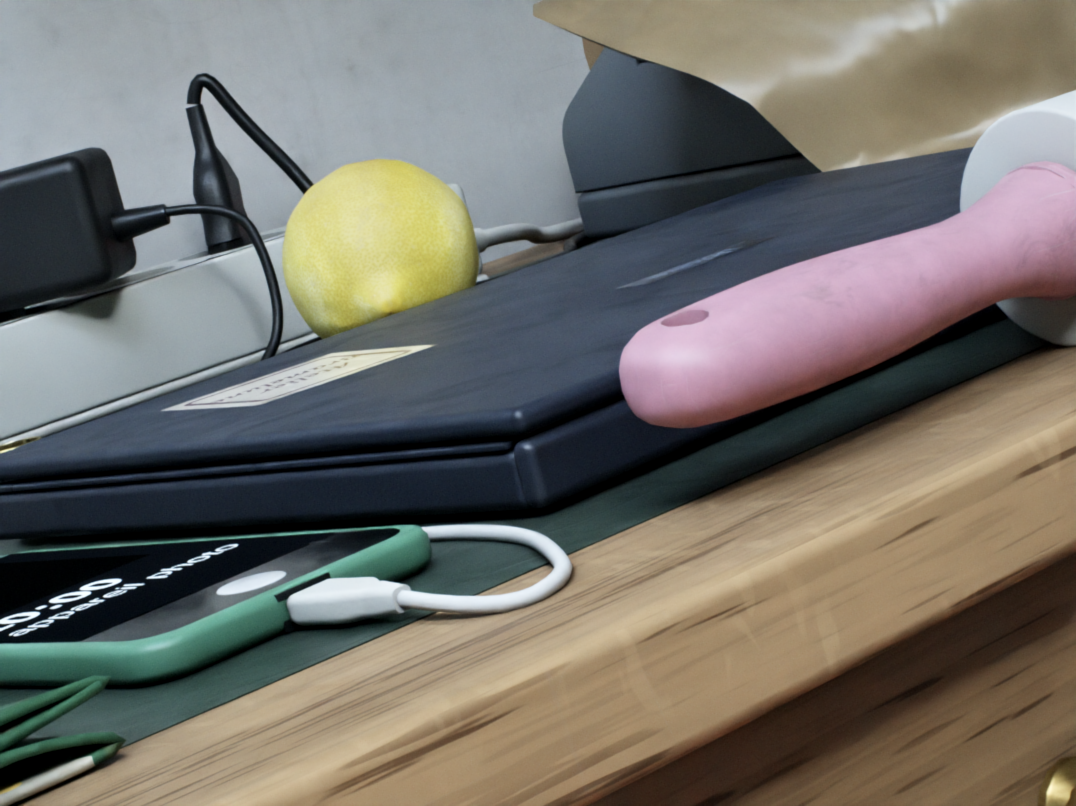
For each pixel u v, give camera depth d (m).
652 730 0.457
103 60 1.074
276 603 0.512
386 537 0.538
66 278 0.933
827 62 0.906
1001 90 0.914
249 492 0.627
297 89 1.131
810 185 0.863
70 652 0.510
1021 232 0.570
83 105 1.067
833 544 0.486
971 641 0.537
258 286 0.998
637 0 0.954
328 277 0.848
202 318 0.982
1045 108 0.585
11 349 0.933
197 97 1.015
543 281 0.785
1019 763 0.544
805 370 0.526
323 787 0.416
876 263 0.545
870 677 0.519
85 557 0.608
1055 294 0.587
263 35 1.122
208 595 0.526
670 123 1.044
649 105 1.050
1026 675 0.546
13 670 0.524
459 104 1.183
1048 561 0.523
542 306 0.723
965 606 0.508
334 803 0.417
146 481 0.658
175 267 0.989
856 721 0.516
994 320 0.660
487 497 0.569
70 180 0.928
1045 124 0.586
